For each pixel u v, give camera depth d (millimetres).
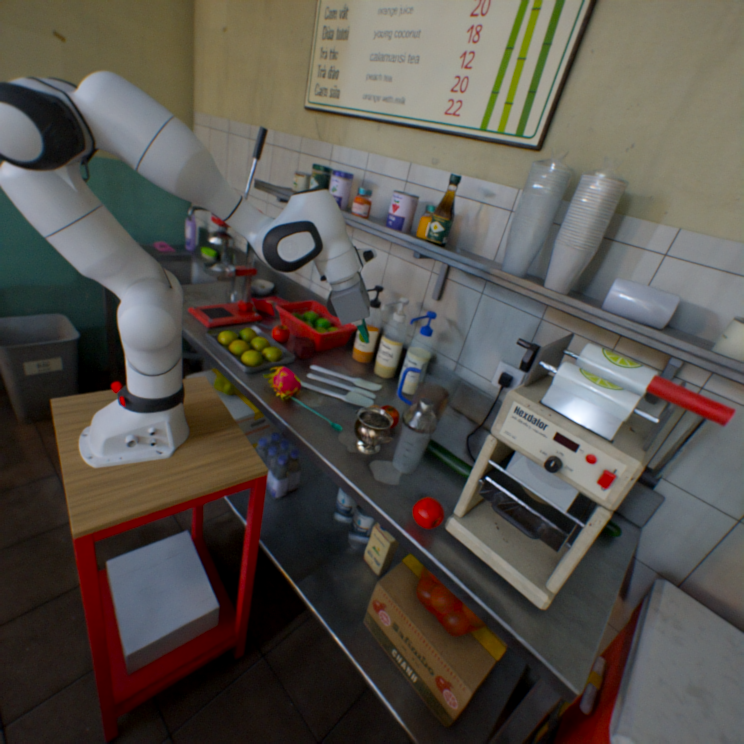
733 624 962
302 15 1517
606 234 980
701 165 842
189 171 636
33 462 1797
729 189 821
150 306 706
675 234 890
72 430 906
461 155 1197
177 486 836
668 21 837
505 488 792
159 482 835
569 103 982
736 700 724
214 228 2273
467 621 1070
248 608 1183
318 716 1225
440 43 1156
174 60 2026
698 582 992
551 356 791
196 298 1707
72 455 845
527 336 1167
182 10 1961
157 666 1123
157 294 738
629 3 872
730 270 841
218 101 2008
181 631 1144
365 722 1238
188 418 1031
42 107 529
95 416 872
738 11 770
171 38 1979
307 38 1522
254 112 1829
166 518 1700
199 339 1401
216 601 1213
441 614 1054
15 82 542
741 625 952
